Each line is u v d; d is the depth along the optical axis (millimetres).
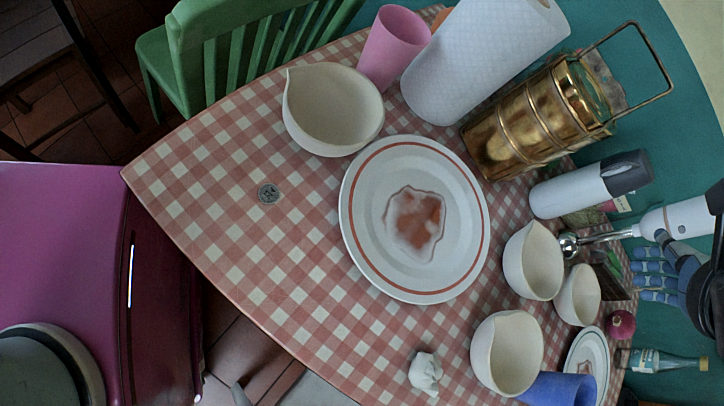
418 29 312
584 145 324
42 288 205
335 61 368
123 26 776
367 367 286
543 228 403
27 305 187
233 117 281
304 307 273
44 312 200
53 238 227
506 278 390
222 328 786
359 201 316
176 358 471
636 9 350
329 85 320
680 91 388
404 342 315
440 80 346
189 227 235
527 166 375
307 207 301
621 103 277
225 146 271
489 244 419
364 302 305
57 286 218
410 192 366
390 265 317
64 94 623
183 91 345
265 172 287
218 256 244
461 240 386
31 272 200
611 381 527
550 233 408
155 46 501
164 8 884
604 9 386
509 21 242
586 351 486
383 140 349
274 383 815
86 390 186
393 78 346
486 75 314
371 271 300
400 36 331
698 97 369
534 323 349
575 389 277
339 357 275
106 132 706
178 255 546
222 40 320
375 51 298
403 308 326
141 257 352
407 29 319
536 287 413
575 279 482
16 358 120
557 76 281
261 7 299
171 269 496
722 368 707
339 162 334
